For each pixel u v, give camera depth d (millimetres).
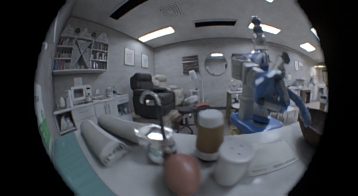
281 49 1787
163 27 2021
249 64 190
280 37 1326
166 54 3332
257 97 133
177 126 1914
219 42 2693
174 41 3033
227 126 1792
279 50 1849
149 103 1595
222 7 1157
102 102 1055
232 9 1138
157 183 95
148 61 3131
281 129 149
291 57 1585
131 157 152
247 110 523
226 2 975
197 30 2279
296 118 909
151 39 2640
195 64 2994
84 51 775
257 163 93
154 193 72
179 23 1896
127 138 207
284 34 1040
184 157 107
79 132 177
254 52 291
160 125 161
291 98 85
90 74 1143
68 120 444
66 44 362
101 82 1431
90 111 823
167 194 73
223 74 2831
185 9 1347
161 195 70
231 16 1396
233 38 2504
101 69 1199
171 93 2150
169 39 2828
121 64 1973
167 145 152
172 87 3187
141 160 149
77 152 82
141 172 115
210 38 2762
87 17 592
